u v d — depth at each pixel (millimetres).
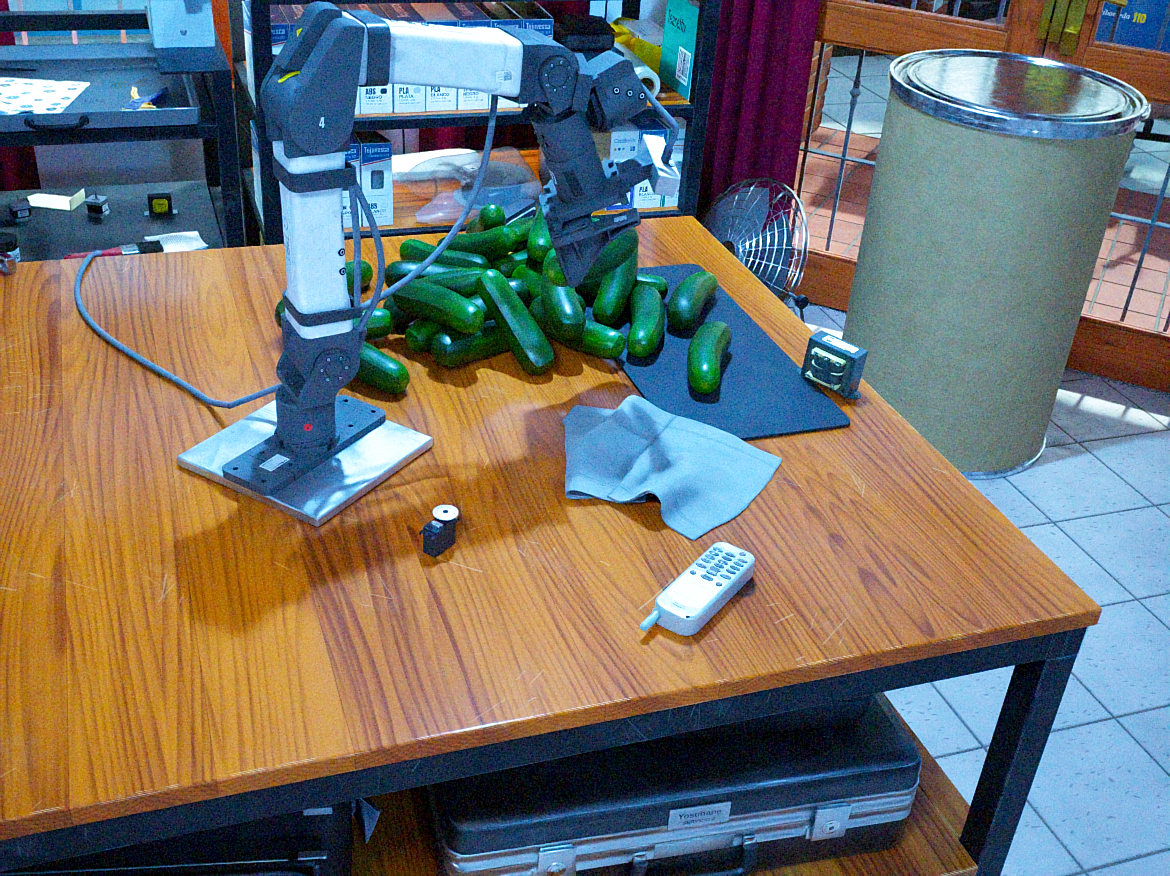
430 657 1172
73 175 3594
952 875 1472
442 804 1333
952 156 2859
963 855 1494
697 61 3185
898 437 1561
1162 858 2225
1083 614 1293
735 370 1670
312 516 1324
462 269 1712
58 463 1396
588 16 3177
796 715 1409
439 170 3481
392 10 3015
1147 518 3130
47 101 2918
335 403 1497
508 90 1302
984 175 2840
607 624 1228
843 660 1209
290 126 1197
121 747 1055
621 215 1429
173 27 2937
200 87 3105
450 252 1827
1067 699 2556
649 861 1387
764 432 1541
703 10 3120
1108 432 3476
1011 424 3167
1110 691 2584
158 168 3660
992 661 1294
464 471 1435
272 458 1390
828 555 1346
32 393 1516
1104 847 2237
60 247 3087
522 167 3588
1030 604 1298
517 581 1275
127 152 3609
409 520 1350
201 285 1788
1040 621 1277
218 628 1186
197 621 1193
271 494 1348
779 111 3684
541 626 1219
